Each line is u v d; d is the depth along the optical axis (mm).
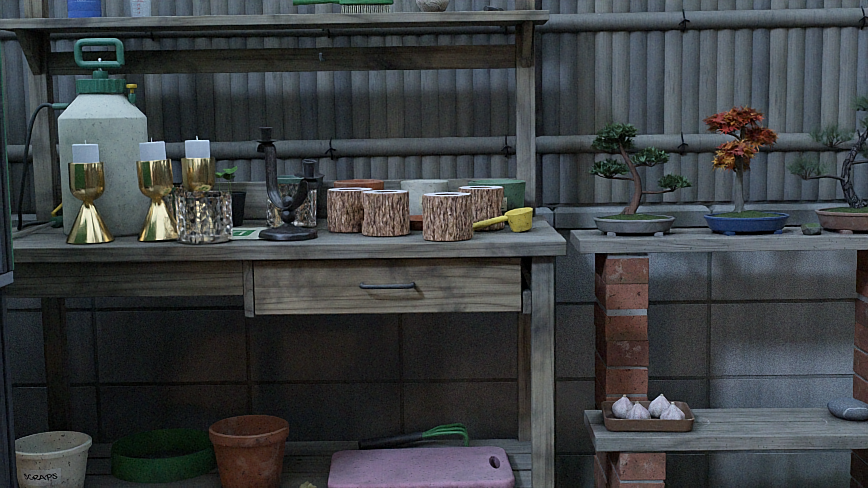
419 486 2379
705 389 2953
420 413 2971
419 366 2955
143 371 2967
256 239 2299
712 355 2942
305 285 2243
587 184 2918
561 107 2900
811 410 2546
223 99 2904
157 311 2947
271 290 2245
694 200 2922
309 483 2400
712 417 2501
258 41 2885
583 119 2898
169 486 2463
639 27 2856
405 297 2243
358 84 2894
